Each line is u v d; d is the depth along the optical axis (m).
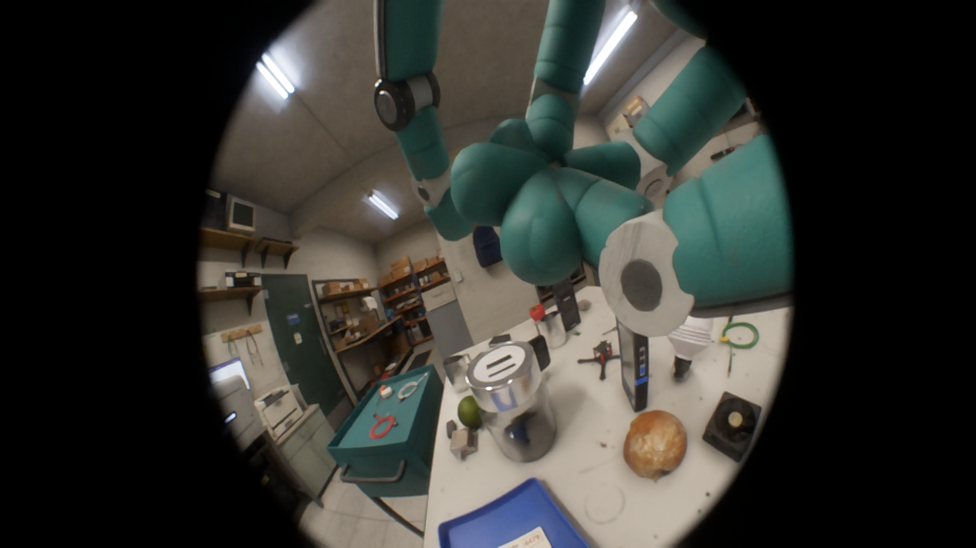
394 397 0.585
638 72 1.207
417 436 0.363
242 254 0.555
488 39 0.893
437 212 0.070
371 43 0.526
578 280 3.865
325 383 1.431
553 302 3.395
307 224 1.515
